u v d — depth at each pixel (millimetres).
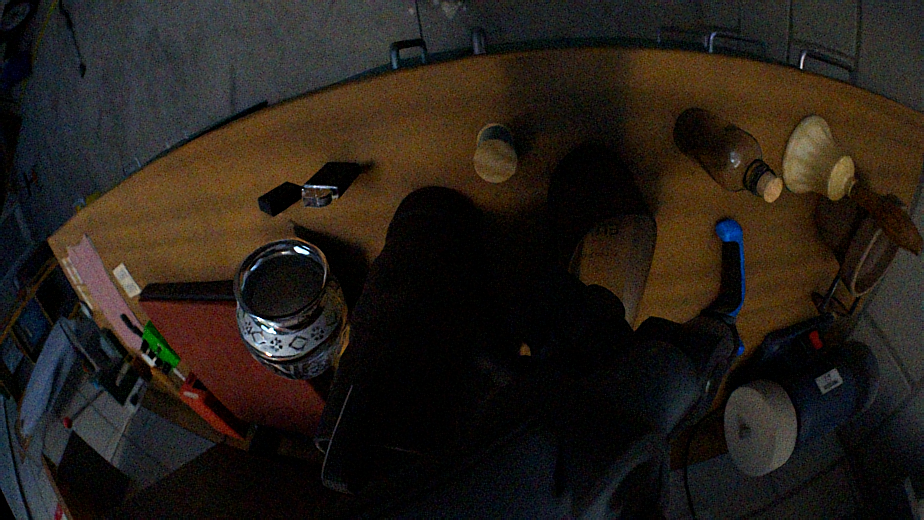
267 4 818
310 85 1006
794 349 365
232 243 285
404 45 325
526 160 240
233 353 334
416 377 129
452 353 154
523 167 243
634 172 242
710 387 52
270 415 437
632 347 58
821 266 299
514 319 116
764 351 370
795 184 227
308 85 1006
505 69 203
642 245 216
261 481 336
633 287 245
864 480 239
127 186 239
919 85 162
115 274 331
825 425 255
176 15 746
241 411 454
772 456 259
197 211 262
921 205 210
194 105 989
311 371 241
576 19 901
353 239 280
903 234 104
